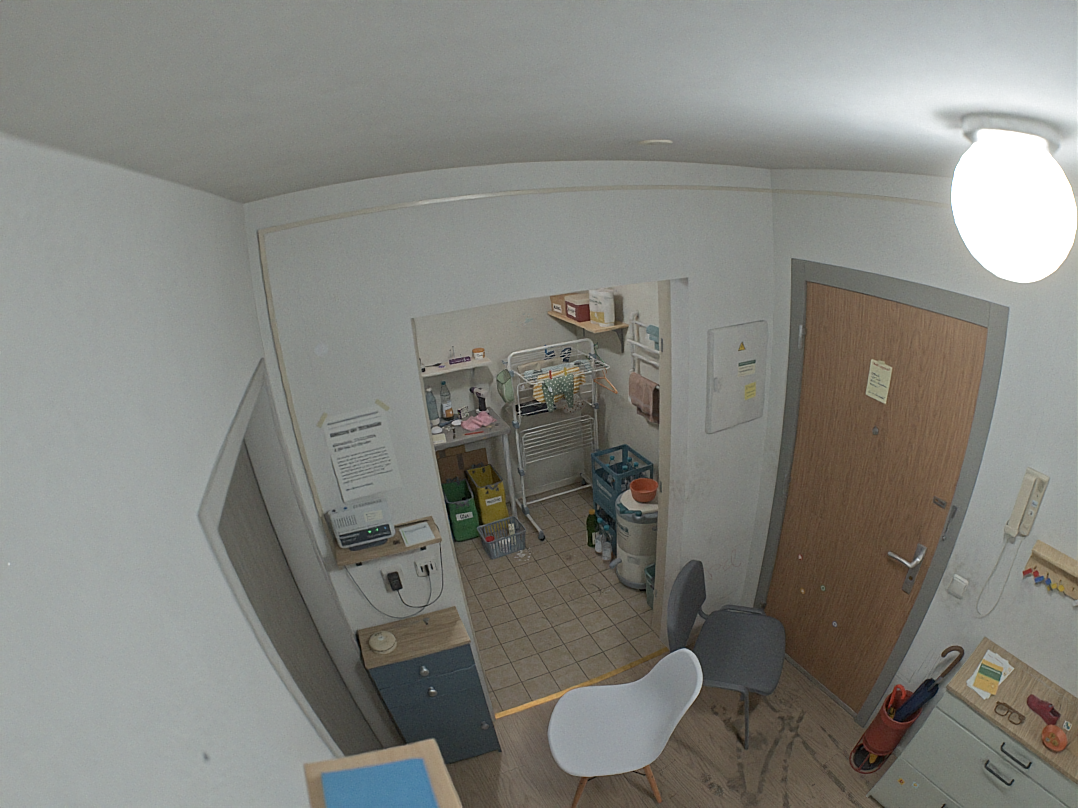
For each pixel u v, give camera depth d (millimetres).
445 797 541
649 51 386
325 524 1625
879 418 1733
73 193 283
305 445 1537
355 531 1595
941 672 1437
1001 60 215
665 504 2476
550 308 3986
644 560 3064
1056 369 973
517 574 3436
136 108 251
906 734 1574
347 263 1434
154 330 509
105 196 355
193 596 455
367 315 1507
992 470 1252
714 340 2033
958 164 849
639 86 534
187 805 233
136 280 454
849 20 241
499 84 493
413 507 1756
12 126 164
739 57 384
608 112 716
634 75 479
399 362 1592
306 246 1366
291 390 1470
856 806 1428
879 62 317
